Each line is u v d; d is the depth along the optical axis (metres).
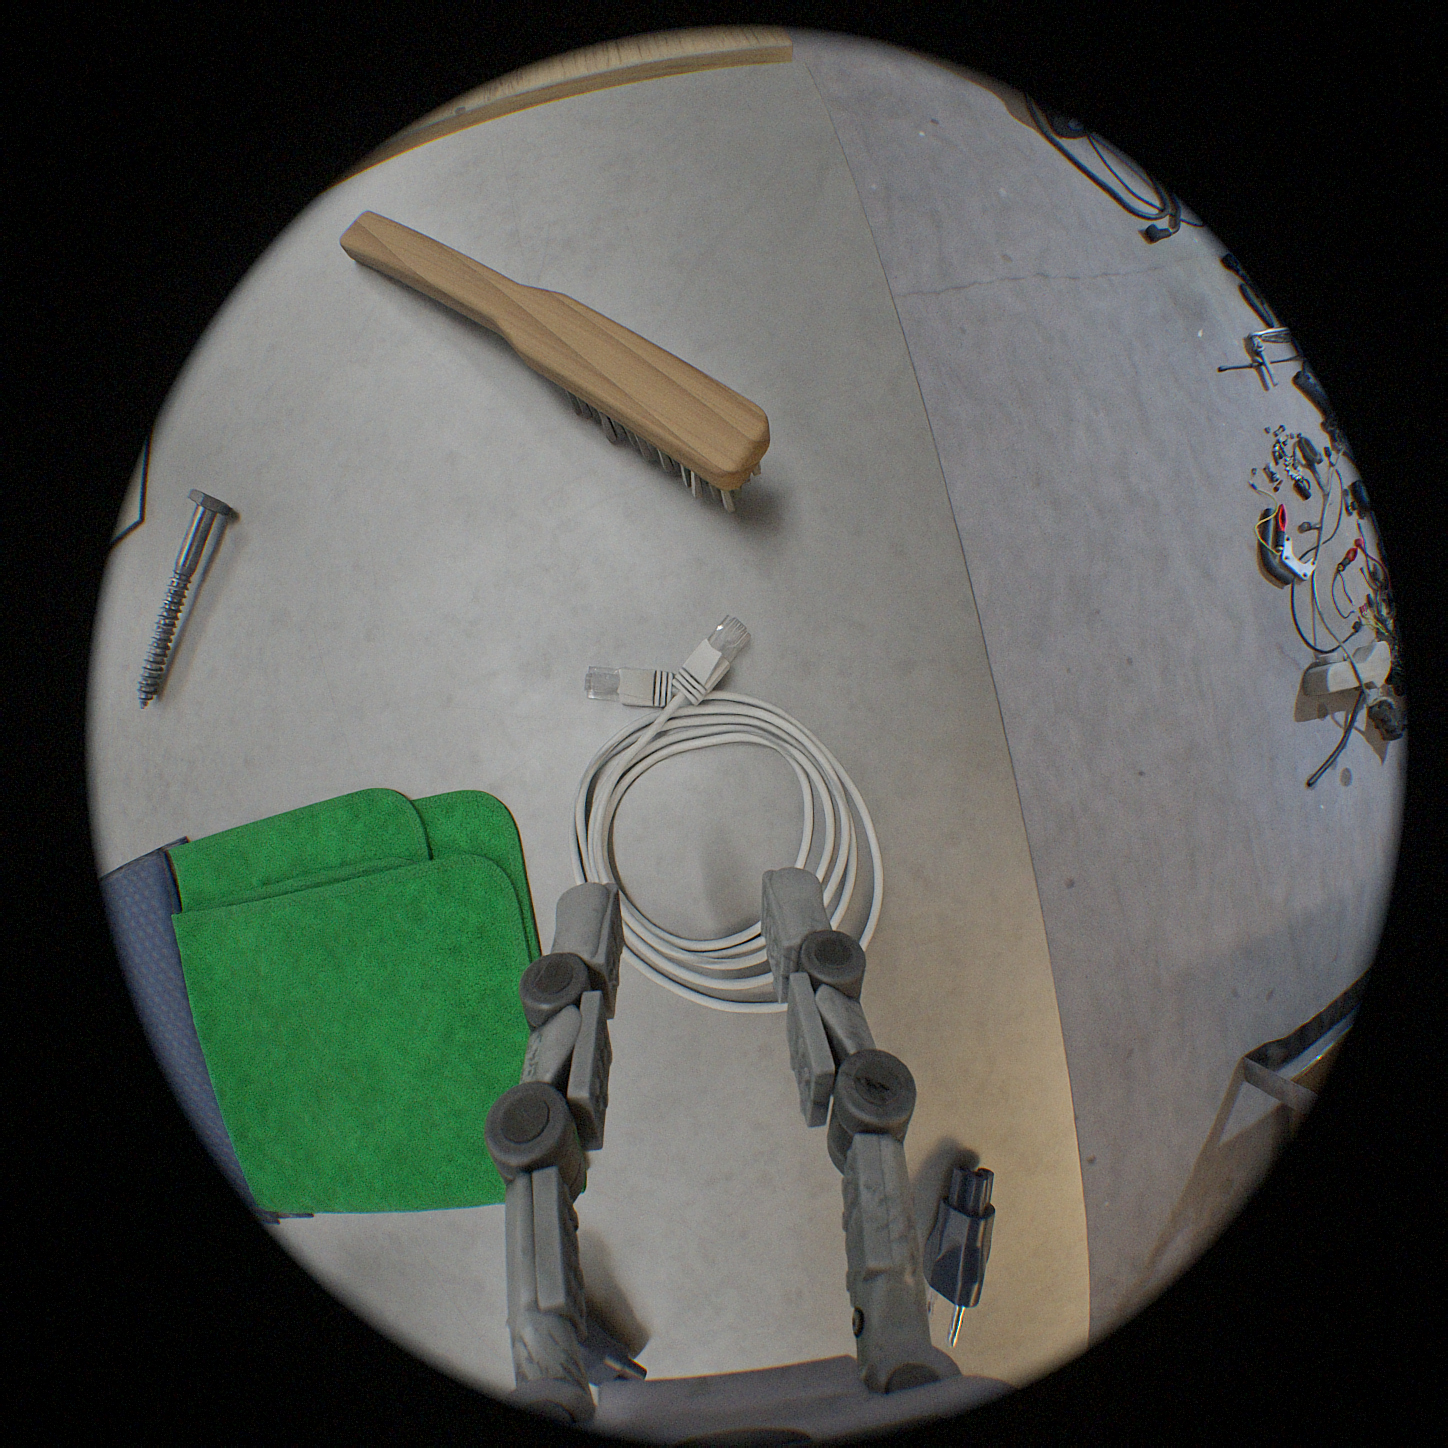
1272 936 1.081
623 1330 0.212
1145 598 1.115
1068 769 1.094
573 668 0.227
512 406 0.232
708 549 0.230
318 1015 0.208
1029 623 1.108
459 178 0.239
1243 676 1.110
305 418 0.231
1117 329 1.150
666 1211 0.215
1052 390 1.138
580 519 0.230
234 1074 0.203
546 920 0.221
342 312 0.234
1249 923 1.082
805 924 0.118
